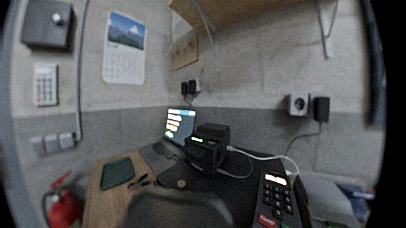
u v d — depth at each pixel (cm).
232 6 30.5
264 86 33.2
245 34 36.9
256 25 32.7
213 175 22.5
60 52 23.2
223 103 47.7
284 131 27.8
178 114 66.1
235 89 42.7
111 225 15.3
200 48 56.3
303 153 22.1
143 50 62.5
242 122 40.9
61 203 17.2
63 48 22.7
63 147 23.9
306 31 19.0
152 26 66.6
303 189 12.4
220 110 49.1
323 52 15.6
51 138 19.9
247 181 19.9
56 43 18.8
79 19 28.1
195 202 7.6
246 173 22.6
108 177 30.1
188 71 64.8
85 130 35.4
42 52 16.2
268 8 26.6
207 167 23.5
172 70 76.2
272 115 31.3
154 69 71.4
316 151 18.6
